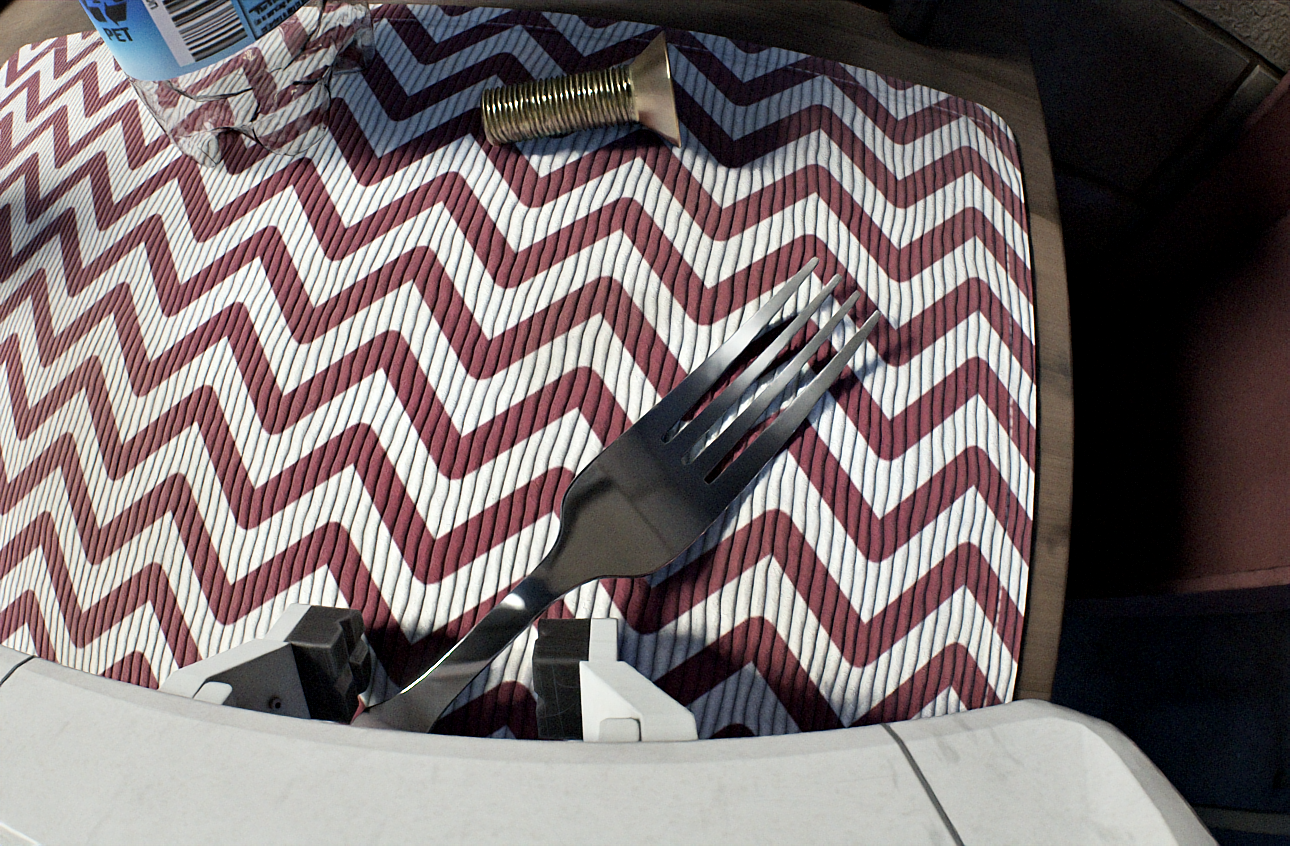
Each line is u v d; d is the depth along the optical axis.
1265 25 0.280
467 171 0.177
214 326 0.161
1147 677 0.942
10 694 0.068
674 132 0.164
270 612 0.140
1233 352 0.481
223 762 0.069
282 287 0.165
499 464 0.153
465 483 0.152
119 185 0.176
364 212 0.173
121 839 0.051
